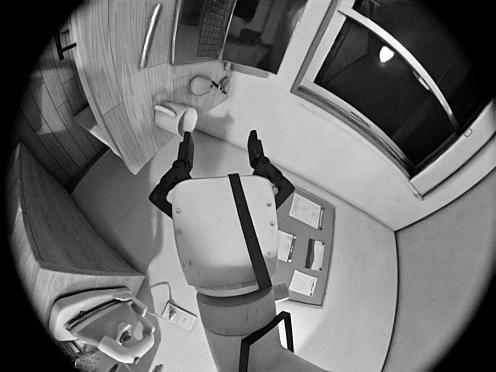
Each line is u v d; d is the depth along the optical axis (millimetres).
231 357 61
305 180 853
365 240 736
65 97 180
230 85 557
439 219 473
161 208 120
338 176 743
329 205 785
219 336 70
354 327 415
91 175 462
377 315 457
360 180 695
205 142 799
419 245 581
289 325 95
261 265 97
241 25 252
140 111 224
